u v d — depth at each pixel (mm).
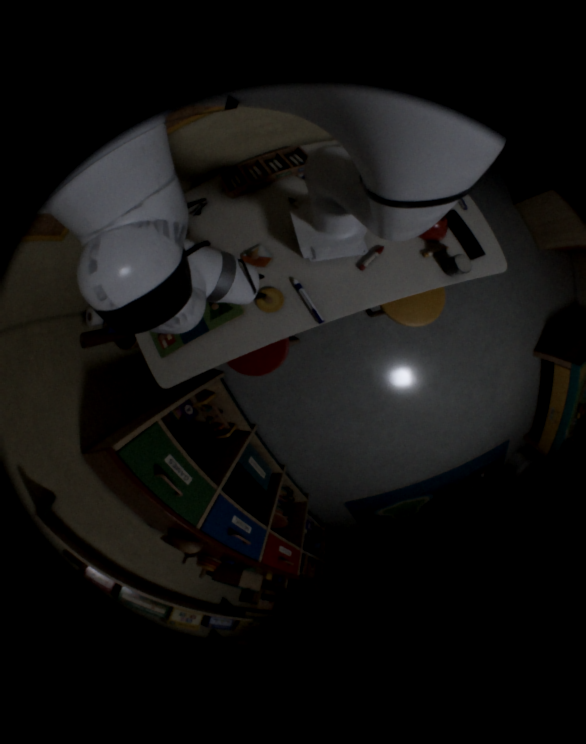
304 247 320
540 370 883
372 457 1183
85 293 58
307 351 998
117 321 91
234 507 642
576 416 475
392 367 989
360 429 1118
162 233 73
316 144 252
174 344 464
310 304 415
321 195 176
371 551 1835
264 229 372
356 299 413
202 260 168
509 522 1015
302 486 1320
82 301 478
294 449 1200
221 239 383
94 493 342
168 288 100
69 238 149
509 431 1065
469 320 867
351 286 405
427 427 1087
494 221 606
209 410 932
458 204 287
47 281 187
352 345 971
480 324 864
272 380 1061
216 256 182
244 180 312
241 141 189
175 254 91
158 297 97
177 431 997
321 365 1015
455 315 869
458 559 1162
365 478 1253
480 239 317
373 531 1555
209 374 1081
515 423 1039
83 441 425
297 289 406
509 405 997
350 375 1020
